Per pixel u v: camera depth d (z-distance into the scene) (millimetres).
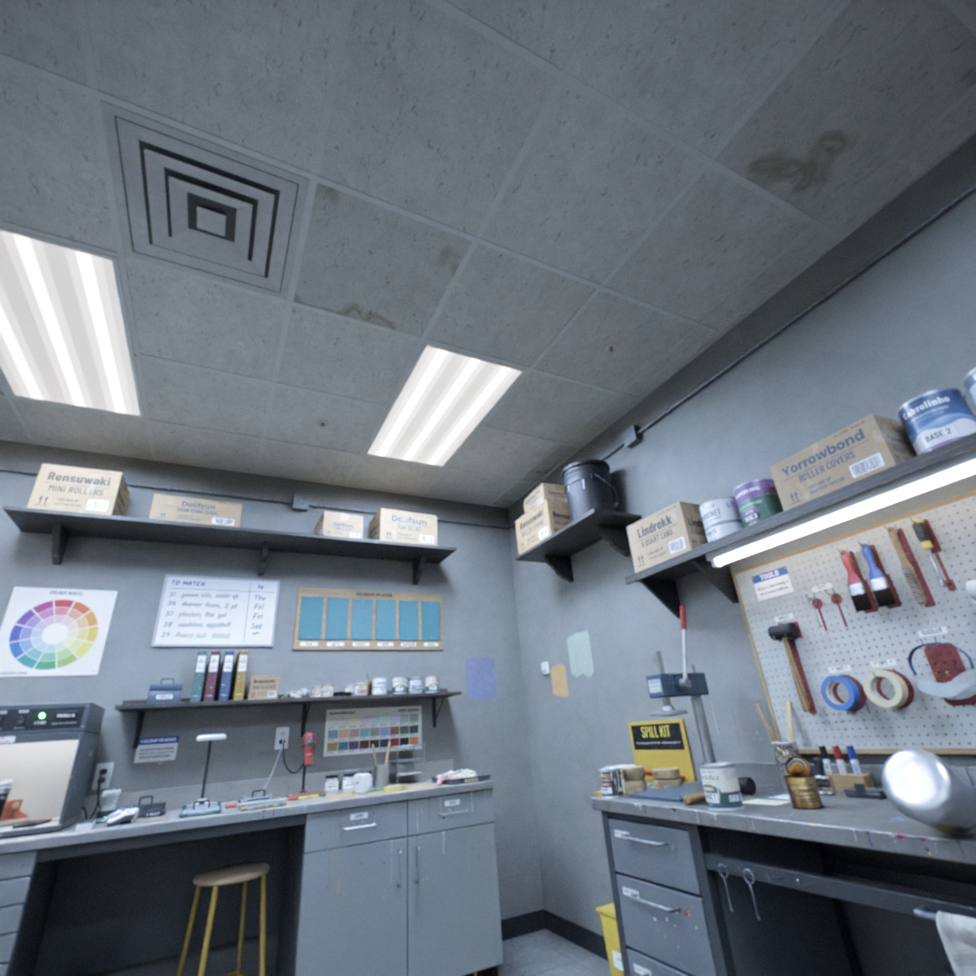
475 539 4183
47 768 2459
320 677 3242
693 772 2406
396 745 3277
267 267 2059
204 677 2966
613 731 2932
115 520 2807
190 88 1484
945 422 1554
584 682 3219
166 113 1537
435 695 3273
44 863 2119
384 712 3326
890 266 1948
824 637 1954
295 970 2205
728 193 1904
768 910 1647
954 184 1797
